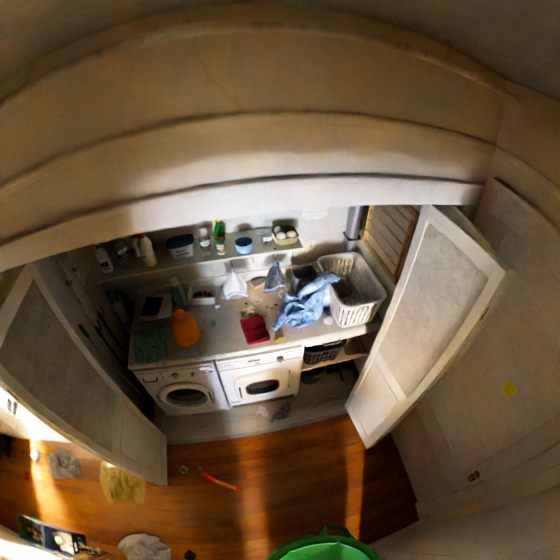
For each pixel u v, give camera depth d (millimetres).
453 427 1387
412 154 840
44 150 526
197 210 806
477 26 254
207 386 2044
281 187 821
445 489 1350
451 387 1435
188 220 820
